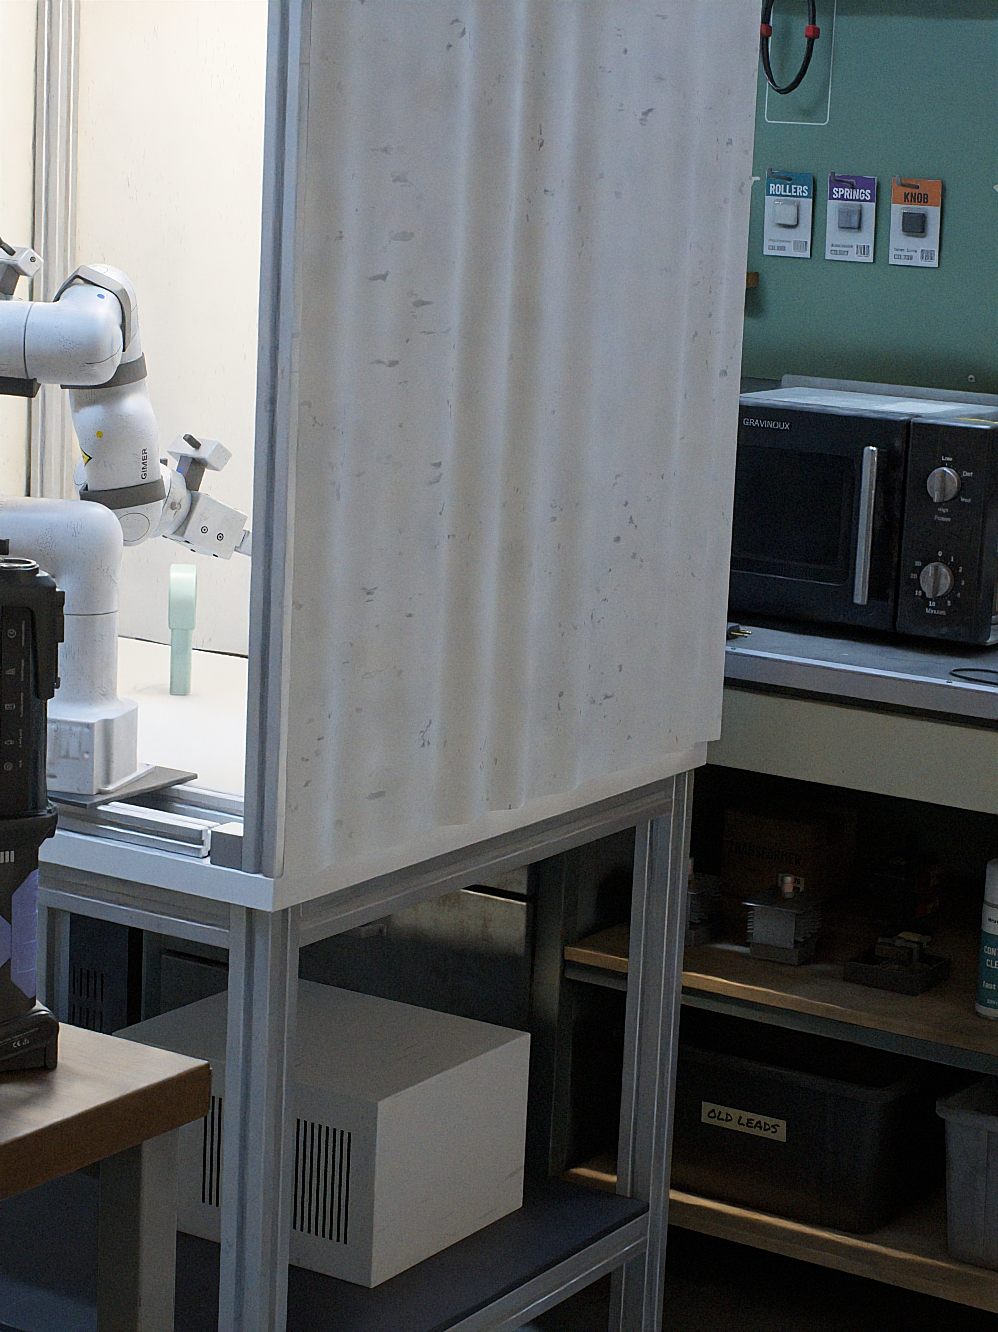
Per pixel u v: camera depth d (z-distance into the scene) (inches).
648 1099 141.72
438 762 119.78
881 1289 157.23
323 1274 131.96
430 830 119.73
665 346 129.89
